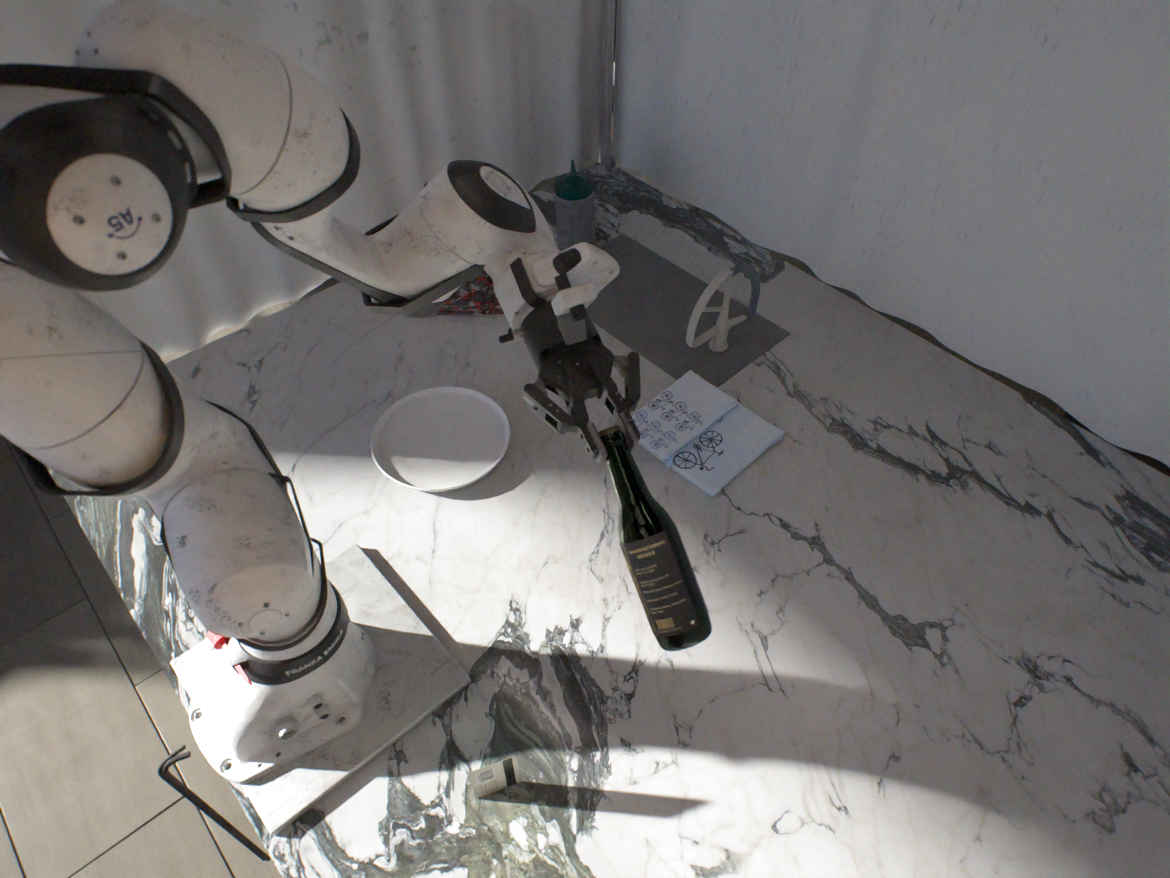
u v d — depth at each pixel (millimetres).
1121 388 1180
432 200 762
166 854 1534
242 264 1370
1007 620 1029
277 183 575
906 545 1107
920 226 1299
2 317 470
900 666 987
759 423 1243
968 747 920
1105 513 1142
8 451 2221
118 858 1530
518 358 1364
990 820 868
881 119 1249
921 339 1394
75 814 1583
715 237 1601
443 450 1216
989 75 1102
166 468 580
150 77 475
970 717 944
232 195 586
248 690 856
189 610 1042
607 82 1645
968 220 1244
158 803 1597
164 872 1514
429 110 1436
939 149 1205
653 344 1382
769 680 975
